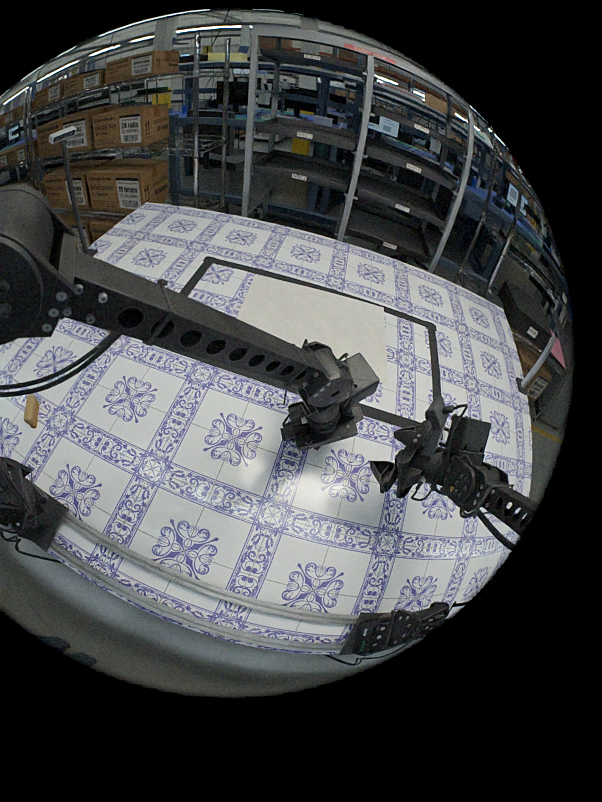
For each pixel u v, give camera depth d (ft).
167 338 0.754
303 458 1.954
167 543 1.575
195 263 3.266
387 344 2.623
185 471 1.878
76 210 2.880
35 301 0.448
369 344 2.611
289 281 3.119
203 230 3.740
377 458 1.942
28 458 1.821
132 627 2.579
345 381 1.261
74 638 2.175
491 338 2.773
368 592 1.335
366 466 1.907
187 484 1.824
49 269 0.439
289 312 2.821
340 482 1.842
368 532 1.610
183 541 1.590
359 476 1.863
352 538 1.594
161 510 1.706
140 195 4.785
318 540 1.600
